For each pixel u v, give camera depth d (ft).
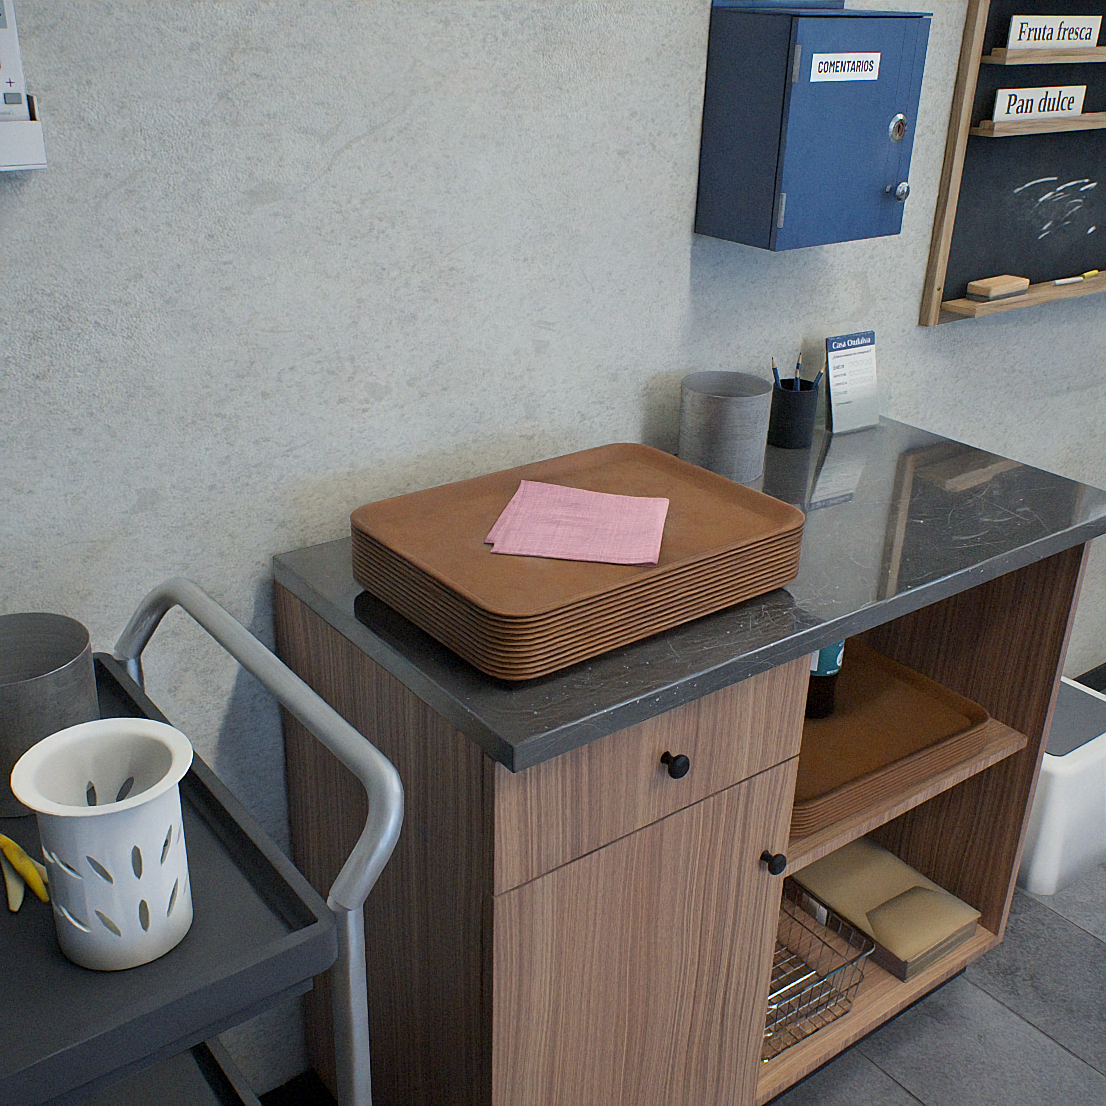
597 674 3.864
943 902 6.428
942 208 6.290
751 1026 5.066
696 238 5.396
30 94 3.615
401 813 2.821
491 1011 4.013
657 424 5.648
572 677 3.843
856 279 6.142
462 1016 4.192
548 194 4.841
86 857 2.584
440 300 4.708
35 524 4.062
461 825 3.867
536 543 4.151
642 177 5.096
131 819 2.576
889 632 6.539
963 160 6.220
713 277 5.540
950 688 6.304
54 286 3.839
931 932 6.221
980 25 5.942
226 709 4.764
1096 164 6.990
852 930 6.316
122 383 4.074
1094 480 8.357
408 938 4.406
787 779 4.590
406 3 4.215
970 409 7.156
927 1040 6.298
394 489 4.883
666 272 5.359
